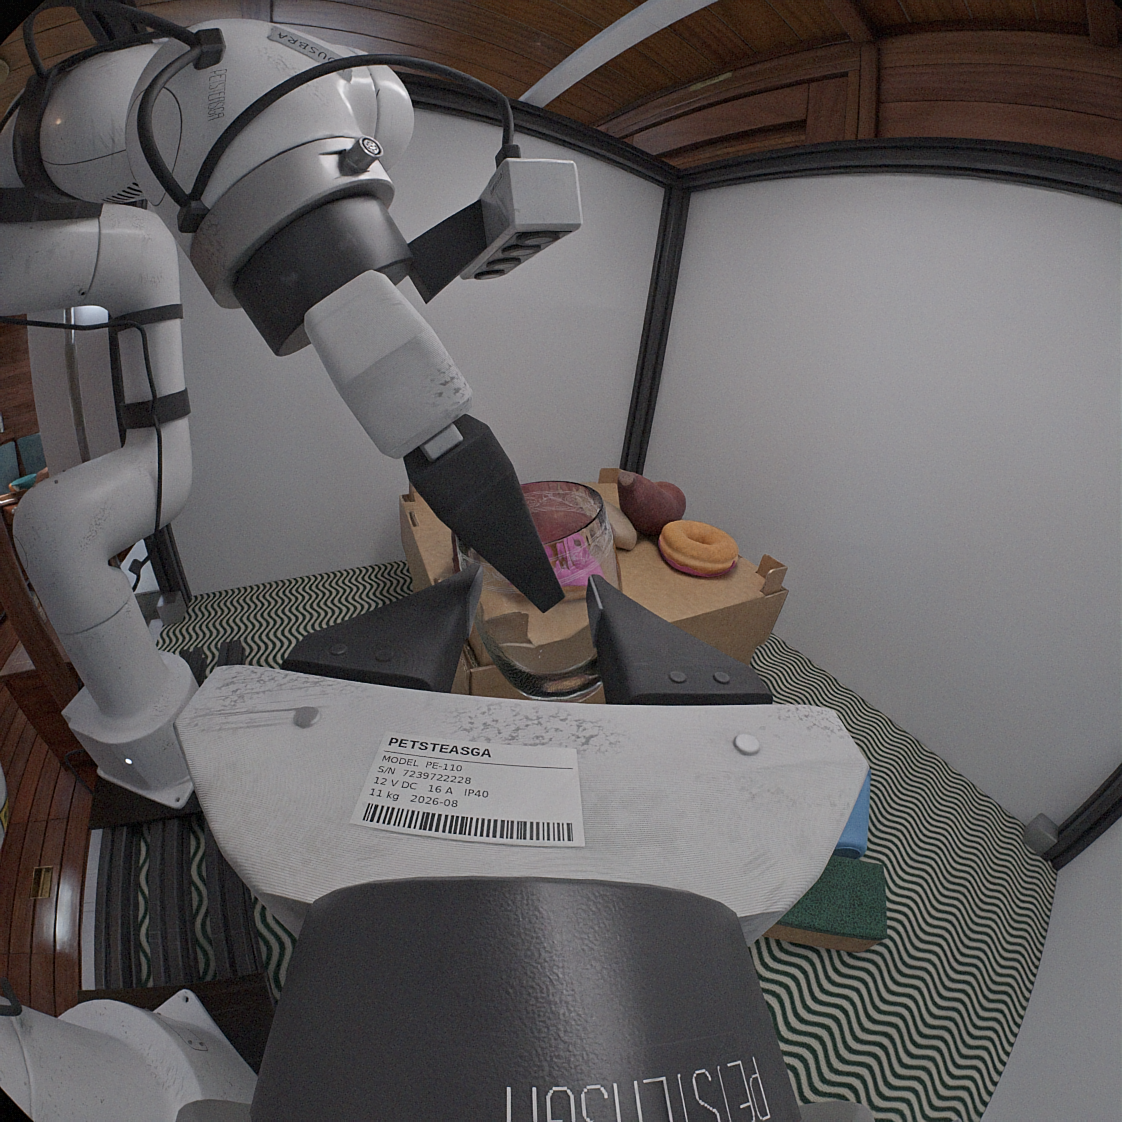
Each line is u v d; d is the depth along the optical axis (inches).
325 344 3.33
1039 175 6.63
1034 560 12.91
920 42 8.15
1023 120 6.75
